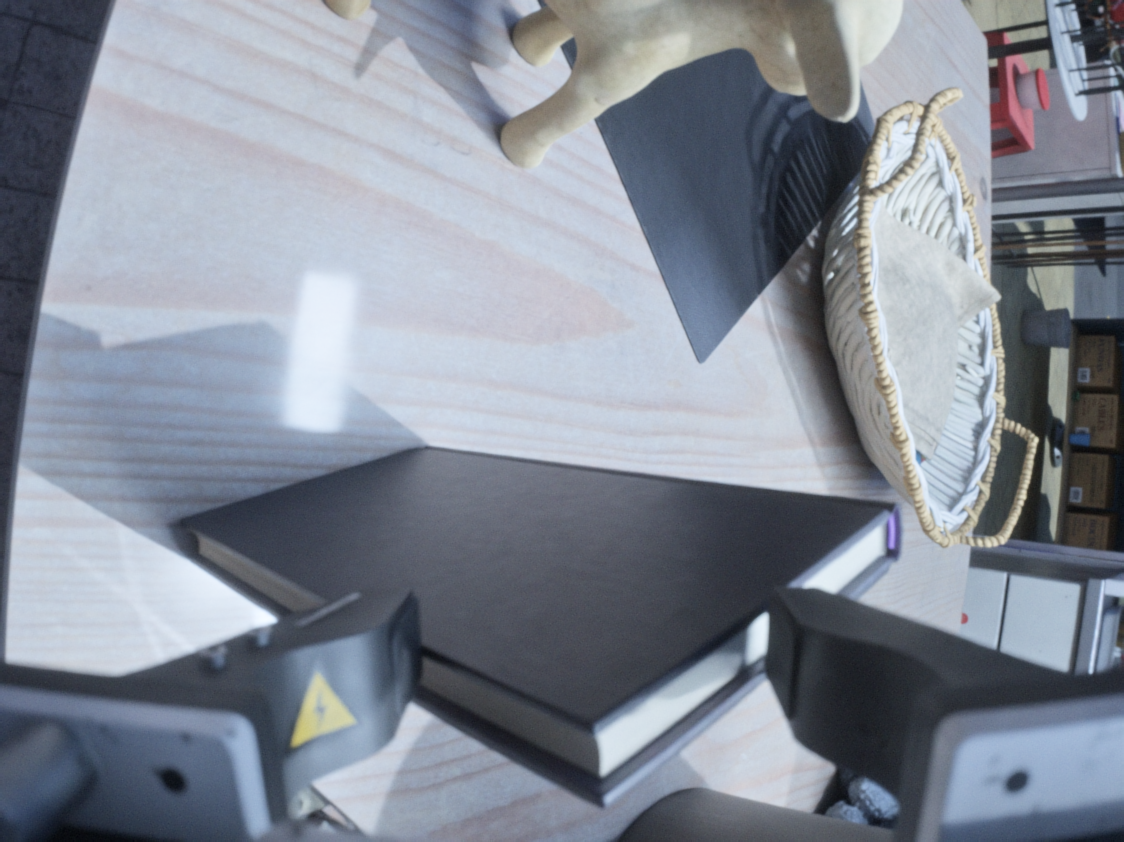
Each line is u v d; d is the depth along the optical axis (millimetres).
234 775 64
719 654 135
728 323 468
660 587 152
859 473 608
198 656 102
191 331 253
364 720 116
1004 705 66
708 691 133
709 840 392
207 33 248
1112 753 61
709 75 448
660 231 420
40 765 58
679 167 430
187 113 246
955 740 62
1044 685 68
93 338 230
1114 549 3629
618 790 113
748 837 384
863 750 109
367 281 301
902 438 502
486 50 334
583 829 401
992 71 2214
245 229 265
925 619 741
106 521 235
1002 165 2315
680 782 461
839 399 577
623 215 401
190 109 247
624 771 116
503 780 360
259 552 206
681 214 432
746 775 515
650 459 424
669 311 430
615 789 113
